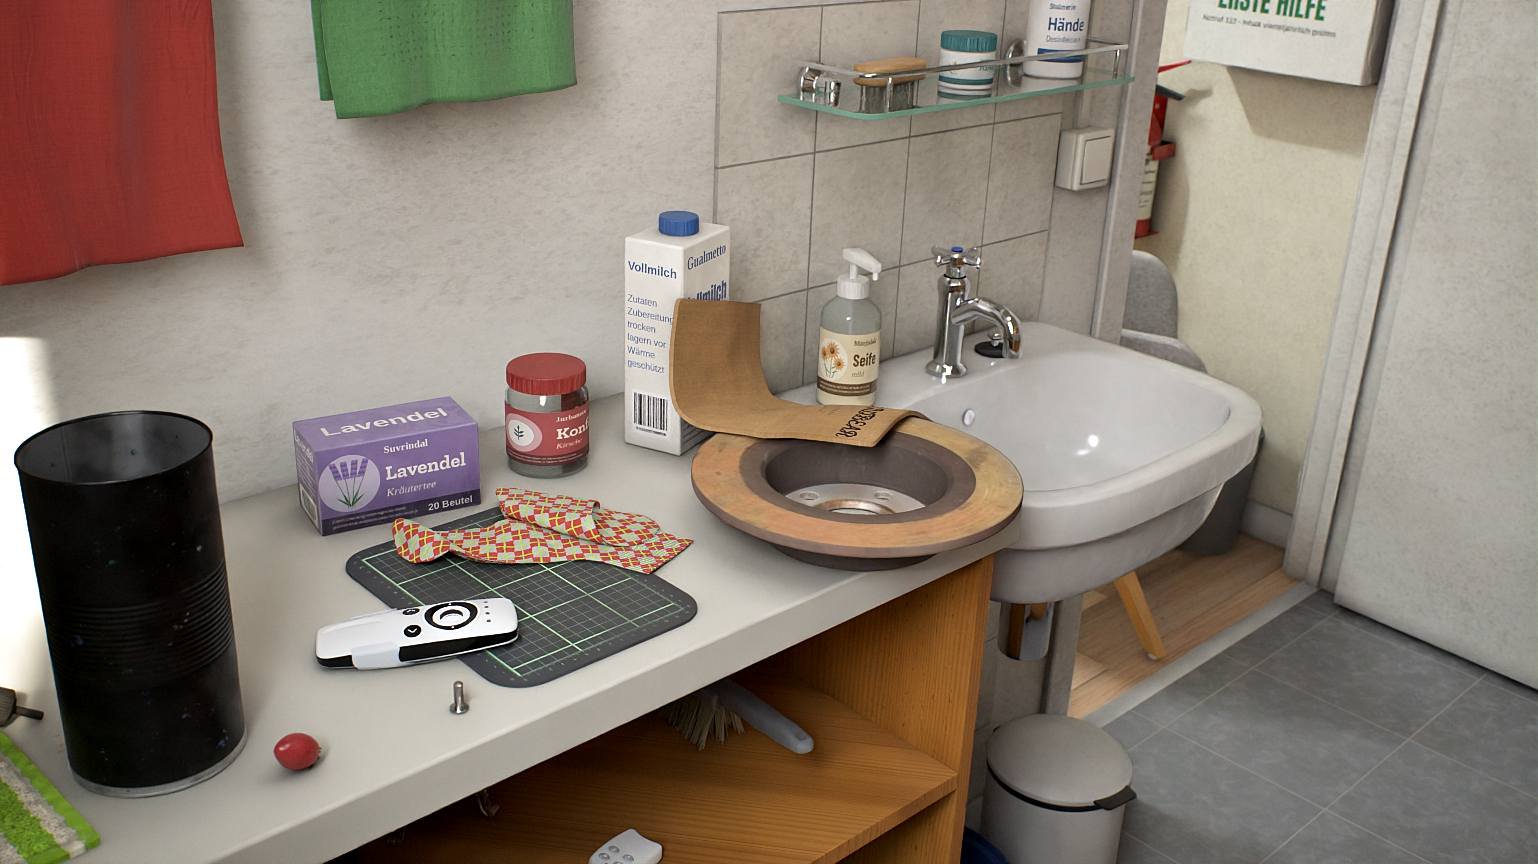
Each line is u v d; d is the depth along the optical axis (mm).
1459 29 2523
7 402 1052
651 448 1323
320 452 1117
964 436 1253
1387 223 2733
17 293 1033
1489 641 2735
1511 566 2670
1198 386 1689
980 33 1538
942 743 1365
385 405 1273
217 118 1010
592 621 1034
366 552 1116
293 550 1120
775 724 1291
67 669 811
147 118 987
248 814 827
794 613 1079
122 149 971
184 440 852
